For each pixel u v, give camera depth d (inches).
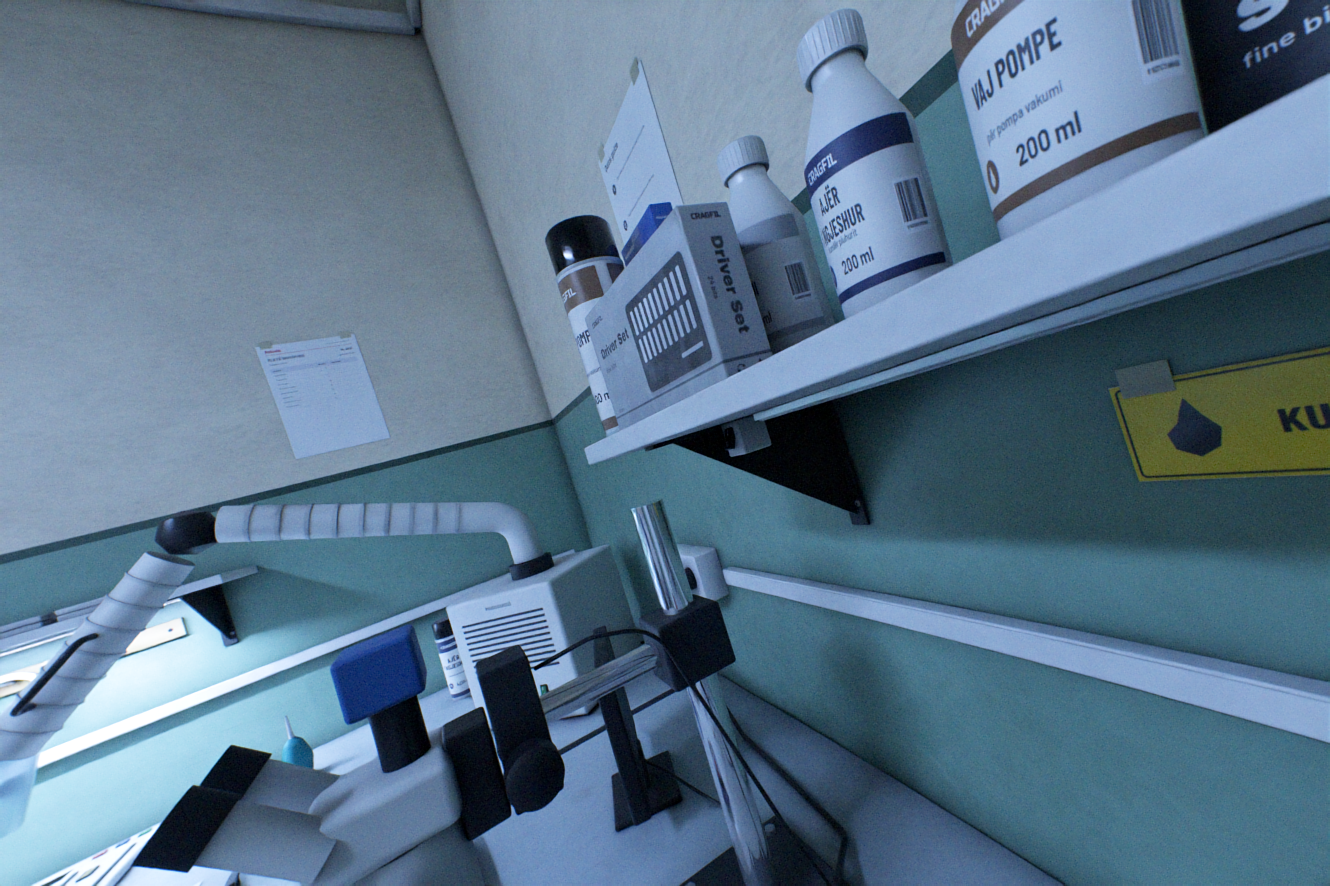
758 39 20.88
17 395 51.56
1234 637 13.47
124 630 37.66
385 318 62.57
